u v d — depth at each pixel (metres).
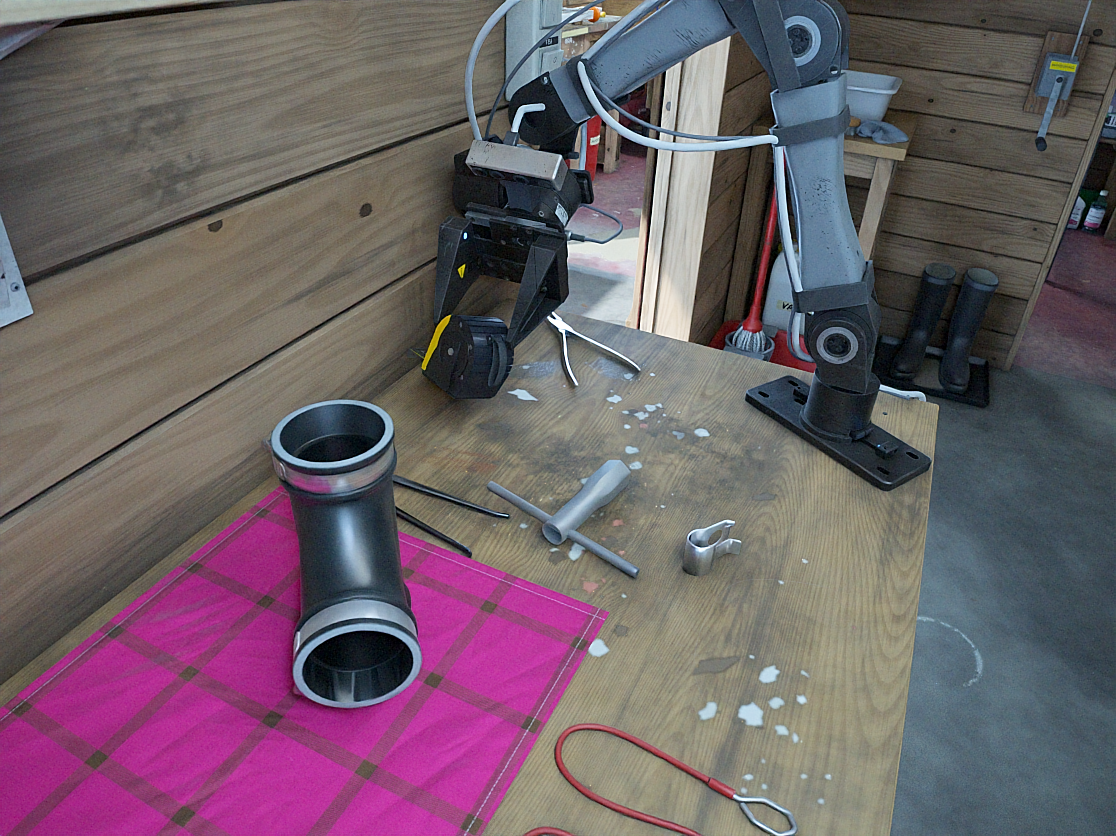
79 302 0.483
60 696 0.479
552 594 0.578
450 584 0.582
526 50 0.857
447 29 0.761
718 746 0.477
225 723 0.472
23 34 0.312
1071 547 1.956
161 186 0.515
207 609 0.549
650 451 0.742
